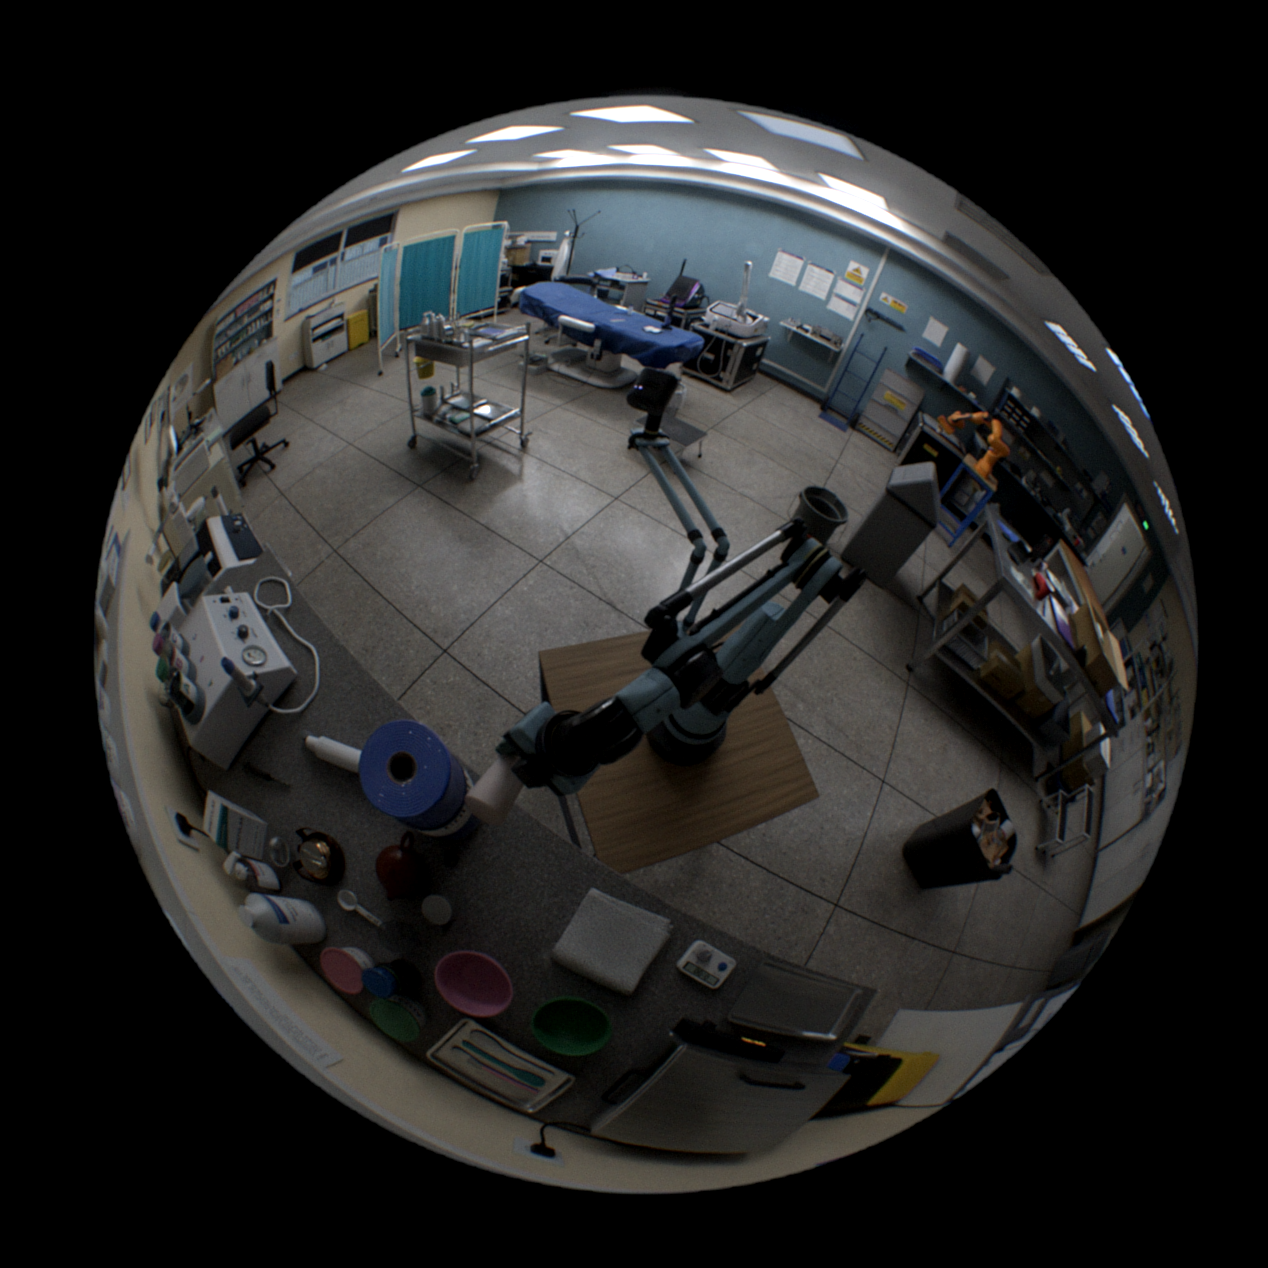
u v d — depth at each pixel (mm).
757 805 815
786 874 1501
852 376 3632
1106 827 1636
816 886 1485
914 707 2069
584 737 366
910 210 1004
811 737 1855
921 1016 948
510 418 2290
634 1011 511
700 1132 265
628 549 2232
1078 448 2145
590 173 2297
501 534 2131
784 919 1394
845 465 3346
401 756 456
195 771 473
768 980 568
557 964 540
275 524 1884
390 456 2343
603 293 3962
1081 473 2290
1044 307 796
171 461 1003
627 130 886
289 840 514
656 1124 280
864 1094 502
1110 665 1147
